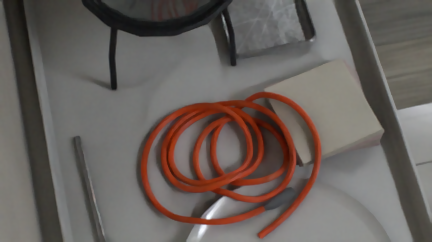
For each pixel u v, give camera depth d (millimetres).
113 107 1163
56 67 1187
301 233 1090
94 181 1121
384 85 1153
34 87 1458
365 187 1121
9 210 834
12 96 1074
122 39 1205
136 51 1197
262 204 1100
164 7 1070
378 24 2207
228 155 1137
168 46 1201
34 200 1089
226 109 1141
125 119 1156
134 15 1065
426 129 2091
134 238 1091
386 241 1076
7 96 1017
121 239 1090
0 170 828
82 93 1171
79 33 1208
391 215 1106
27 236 936
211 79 1181
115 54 1110
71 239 1088
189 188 1101
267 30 1209
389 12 2221
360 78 1184
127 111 1161
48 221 1221
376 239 1080
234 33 1131
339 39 1208
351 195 1116
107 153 1136
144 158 1126
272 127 1145
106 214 1103
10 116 1008
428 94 2128
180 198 1113
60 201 1101
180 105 1165
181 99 1169
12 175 915
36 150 1261
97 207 1100
